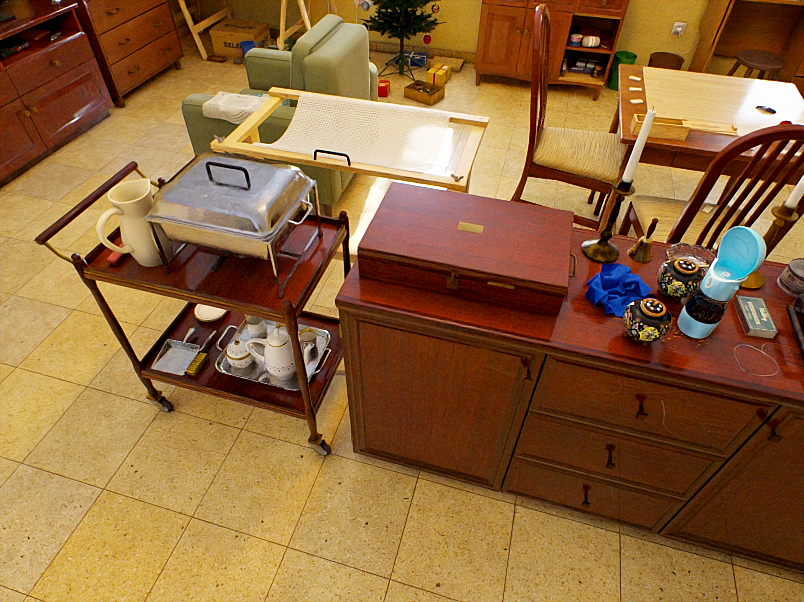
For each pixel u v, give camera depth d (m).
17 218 2.758
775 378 1.069
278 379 1.758
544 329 1.155
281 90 2.056
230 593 1.511
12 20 2.878
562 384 1.221
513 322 1.169
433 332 1.212
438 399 1.413
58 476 1.754
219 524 1.649
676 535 1.550
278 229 1.275
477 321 1.169
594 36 3.610
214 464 1.792
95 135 3.399
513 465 1.521
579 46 3.655
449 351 1.260
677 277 1.162
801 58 3.359
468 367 1.282
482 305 1.205
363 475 1.772
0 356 2.109
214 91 3.894
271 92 2.053
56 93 3.122
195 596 1.504
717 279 1.032
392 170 1.650
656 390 1.148
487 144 3.388
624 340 1.136
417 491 1.734
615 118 2.566
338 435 1.878
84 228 2.706
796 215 1.146
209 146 2.557
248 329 1.850
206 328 1.919
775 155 1.474
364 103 1.980
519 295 1.163
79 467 1.777
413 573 1.556
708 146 1.909
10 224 2.721
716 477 1.295
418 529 1.647
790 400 1.038
